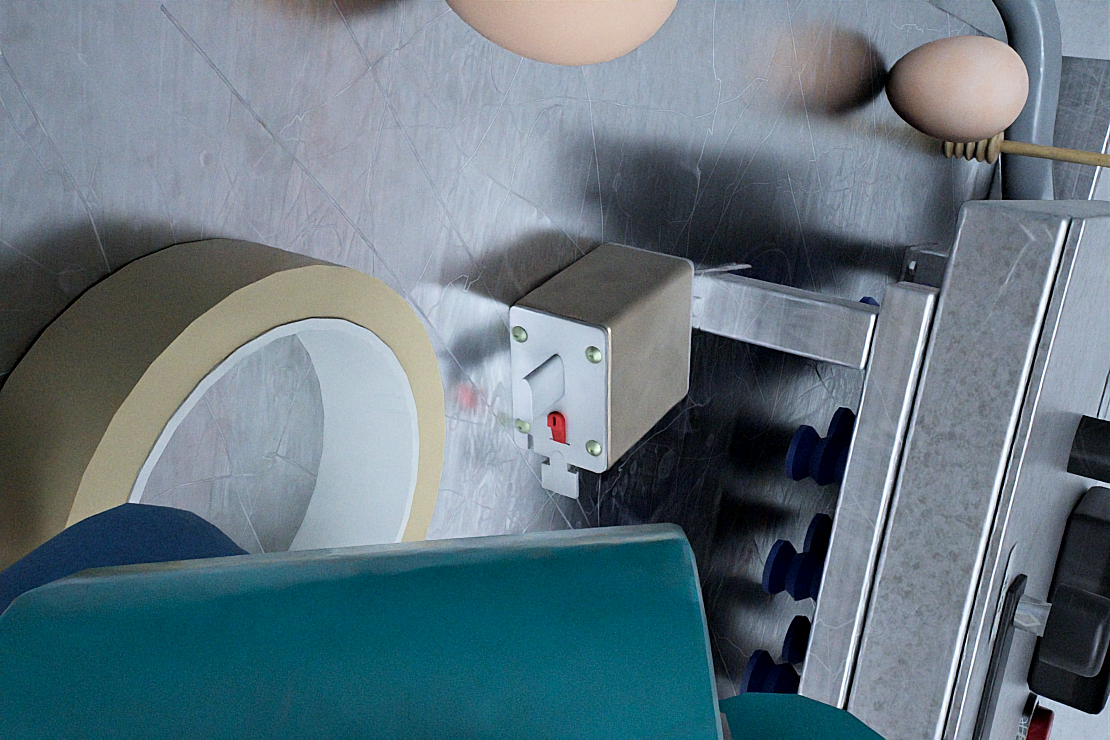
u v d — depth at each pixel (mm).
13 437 184
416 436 246
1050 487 458
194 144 209
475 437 313
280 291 202
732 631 548
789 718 62
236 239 223
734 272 434
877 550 399
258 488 245
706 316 417
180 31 201
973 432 380
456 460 308
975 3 857
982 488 381
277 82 222
